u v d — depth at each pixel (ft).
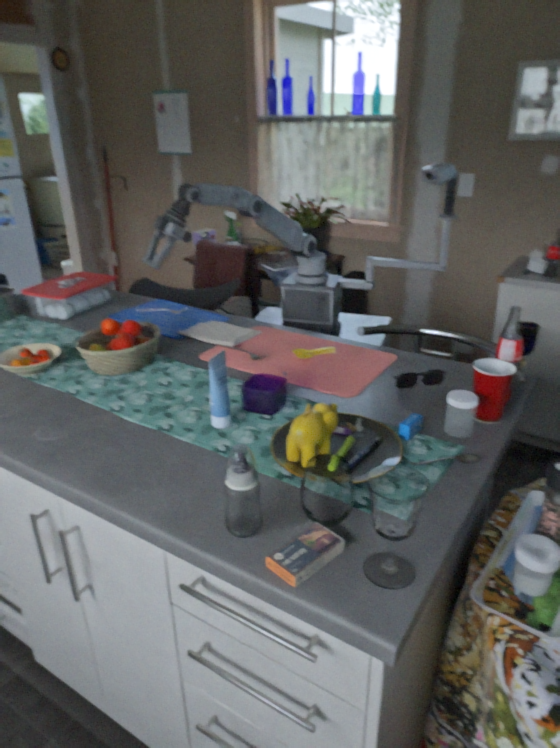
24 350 4.939
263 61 10.951
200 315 6.269
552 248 8.076
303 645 2.861
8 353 5.043
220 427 4.024
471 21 8.672
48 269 20.295
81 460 3.693
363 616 2.521
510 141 8.981
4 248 10.374
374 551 2.892
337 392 4.510
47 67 12.692
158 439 3.917
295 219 10.784
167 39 11.743
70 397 4.519
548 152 8.751
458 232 9.944
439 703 3.911
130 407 4.345
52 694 5.395
